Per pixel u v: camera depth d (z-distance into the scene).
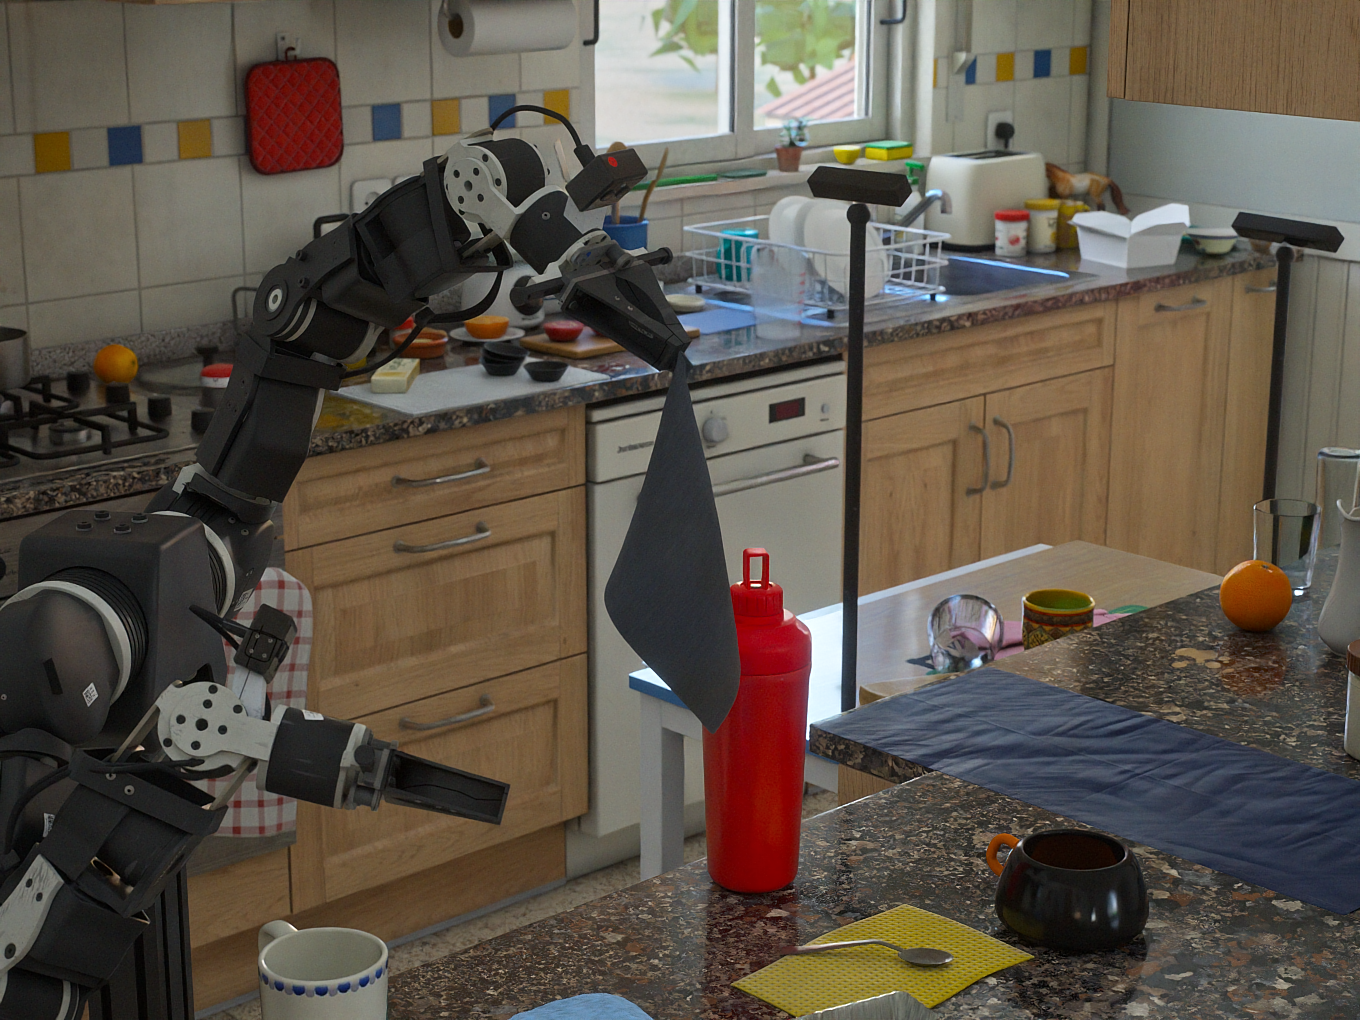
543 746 3.988
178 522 1.799
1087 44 5.550
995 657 3.145
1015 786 2.172
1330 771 2.212
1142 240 4.924
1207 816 2.106
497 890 4.063
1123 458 4.947
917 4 5.202
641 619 1.741
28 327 3.848
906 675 3.100
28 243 3.819
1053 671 2.479
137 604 1.743
